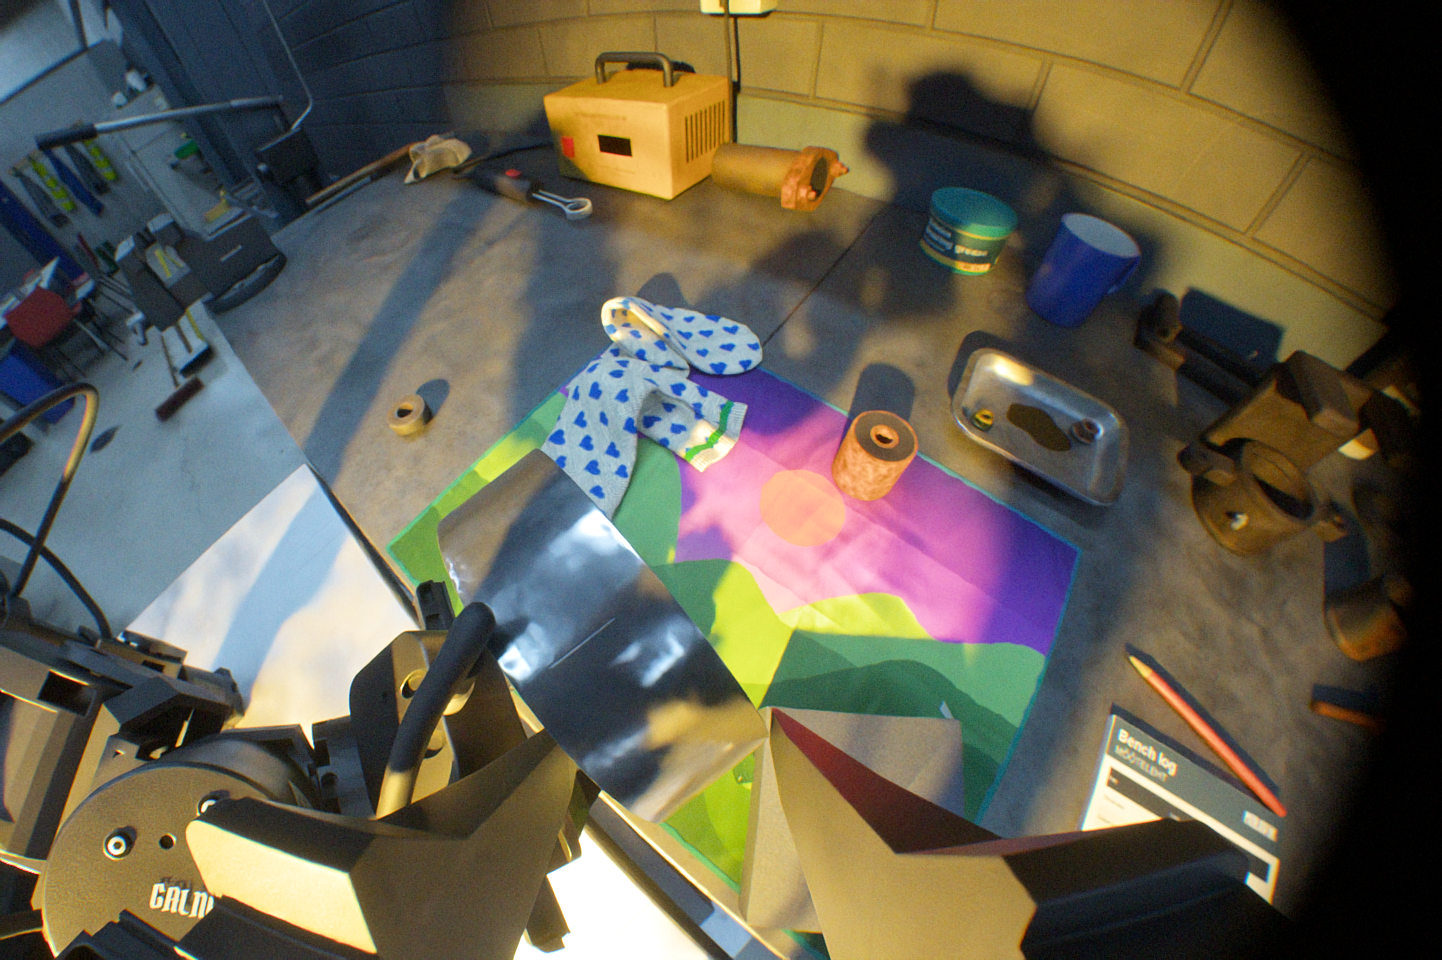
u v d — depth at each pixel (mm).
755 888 172
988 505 273
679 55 559
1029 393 302
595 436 357
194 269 610
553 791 89
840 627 255
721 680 81
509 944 66
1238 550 197
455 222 649
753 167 496
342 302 583
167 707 115
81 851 62
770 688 246
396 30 870
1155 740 166
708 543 303
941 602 248
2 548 1955
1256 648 168
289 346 551
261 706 329
